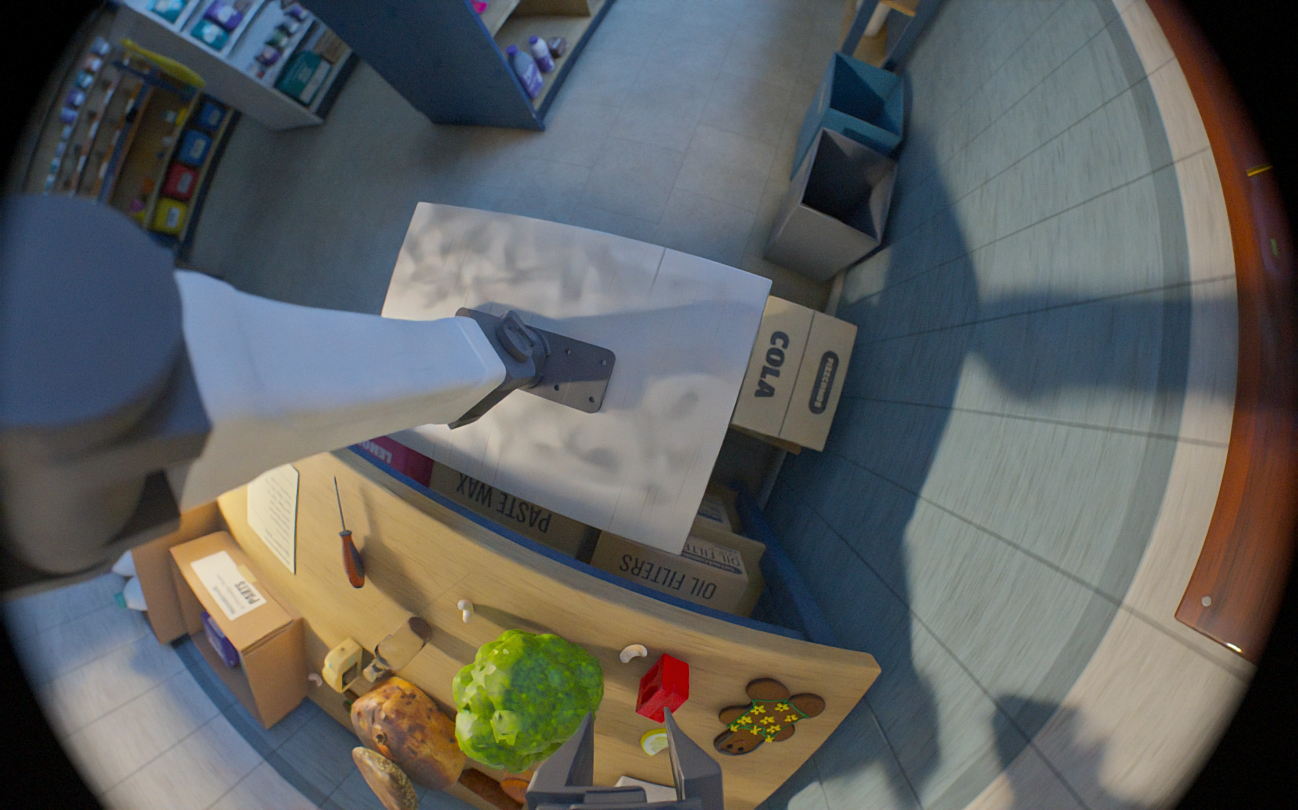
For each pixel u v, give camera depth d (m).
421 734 0.306
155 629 0.234
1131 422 0.140
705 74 1.100
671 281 0.372
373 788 0.241
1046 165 0.251
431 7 0.552
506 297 0.394
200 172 1.413
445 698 0.359
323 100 1.243
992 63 0.326
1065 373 0.227
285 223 1.379
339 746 0.366
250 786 0.185
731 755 0.307
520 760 0.197
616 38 1.128
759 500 1.132
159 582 0.266
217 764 0.173
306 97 1.125
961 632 0.255
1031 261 0.292
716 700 0.315
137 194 0.992
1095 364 0.189
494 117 1.129
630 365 0.381
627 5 1.110
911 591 0.363
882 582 0.428
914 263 0.609
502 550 0.339
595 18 1.078
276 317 0.090
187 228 1.475
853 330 0.671
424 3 0.534
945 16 0.458
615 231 1.176
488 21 0.687
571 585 0.328
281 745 0.293
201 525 0.375
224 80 0.722
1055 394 0.237
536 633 0.333
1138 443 0.130
